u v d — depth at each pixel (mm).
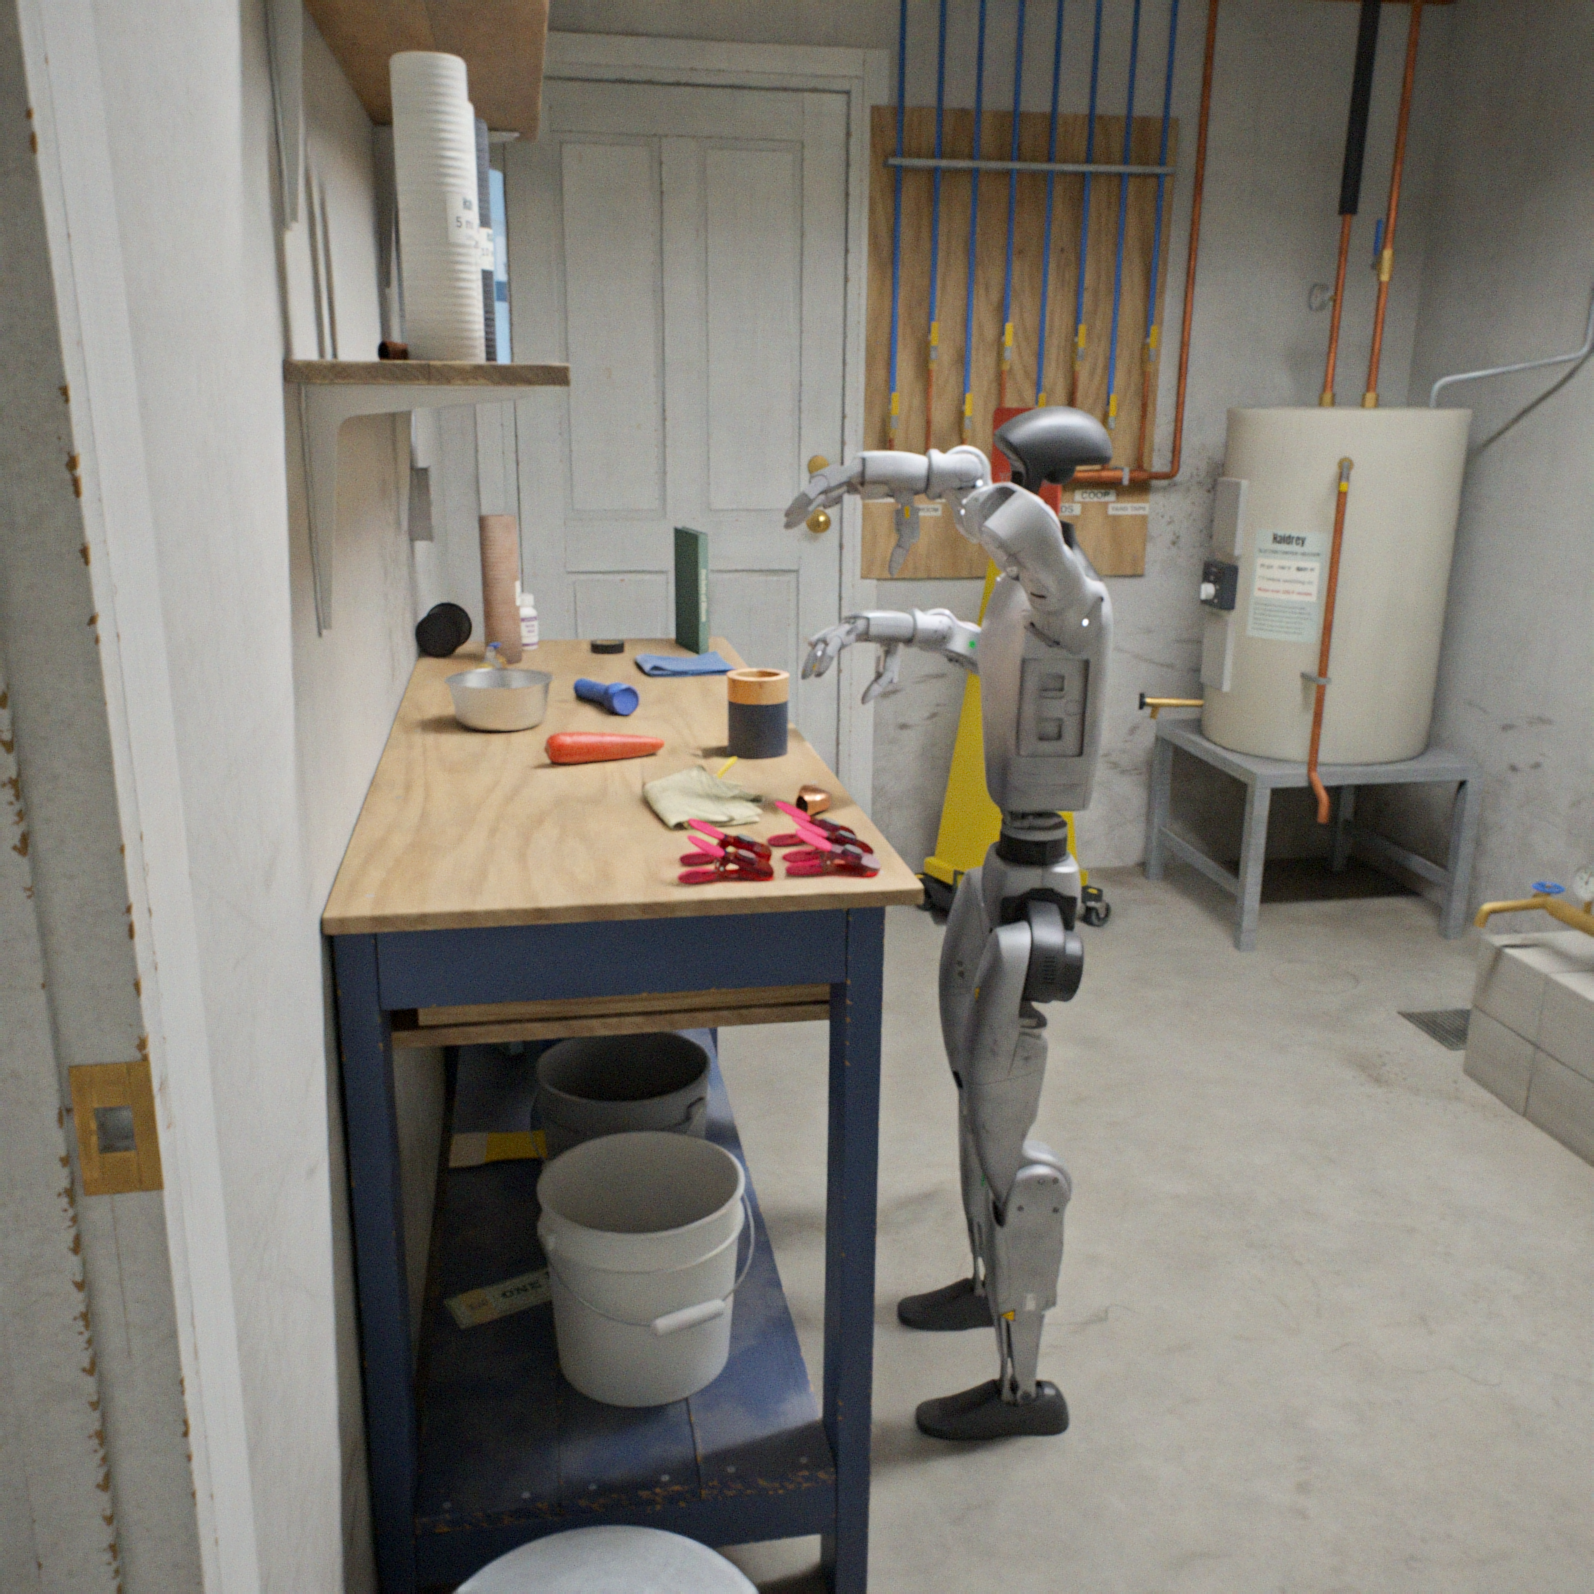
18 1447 750
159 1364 752
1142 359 3903
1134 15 3669
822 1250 2415
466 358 1341
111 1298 738
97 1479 754
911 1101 2919
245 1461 899
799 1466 1649
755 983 1473
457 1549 1585
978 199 3777
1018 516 1519
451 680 2086
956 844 3841
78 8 671
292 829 1221
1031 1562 1786
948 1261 2389
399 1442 1538
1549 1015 2802
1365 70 3565
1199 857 3954
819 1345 2178
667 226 3690
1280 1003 3407
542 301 3685
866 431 3882
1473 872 3922
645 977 1450
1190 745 3944
